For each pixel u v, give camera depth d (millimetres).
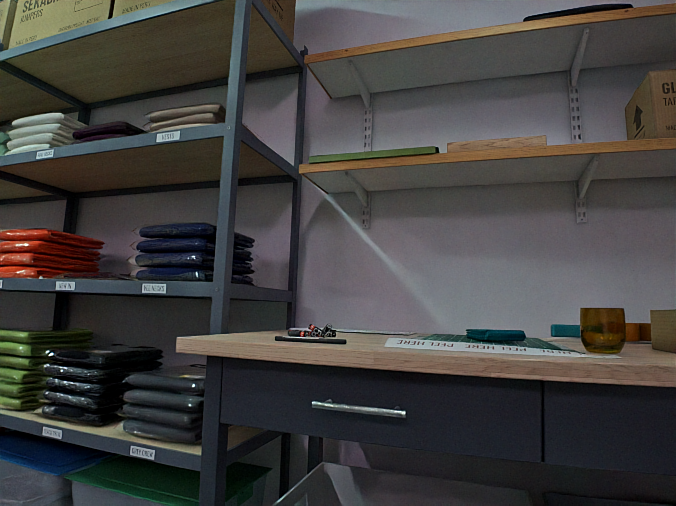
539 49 1307
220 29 1514
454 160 1230
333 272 1598
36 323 2063
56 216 2116
